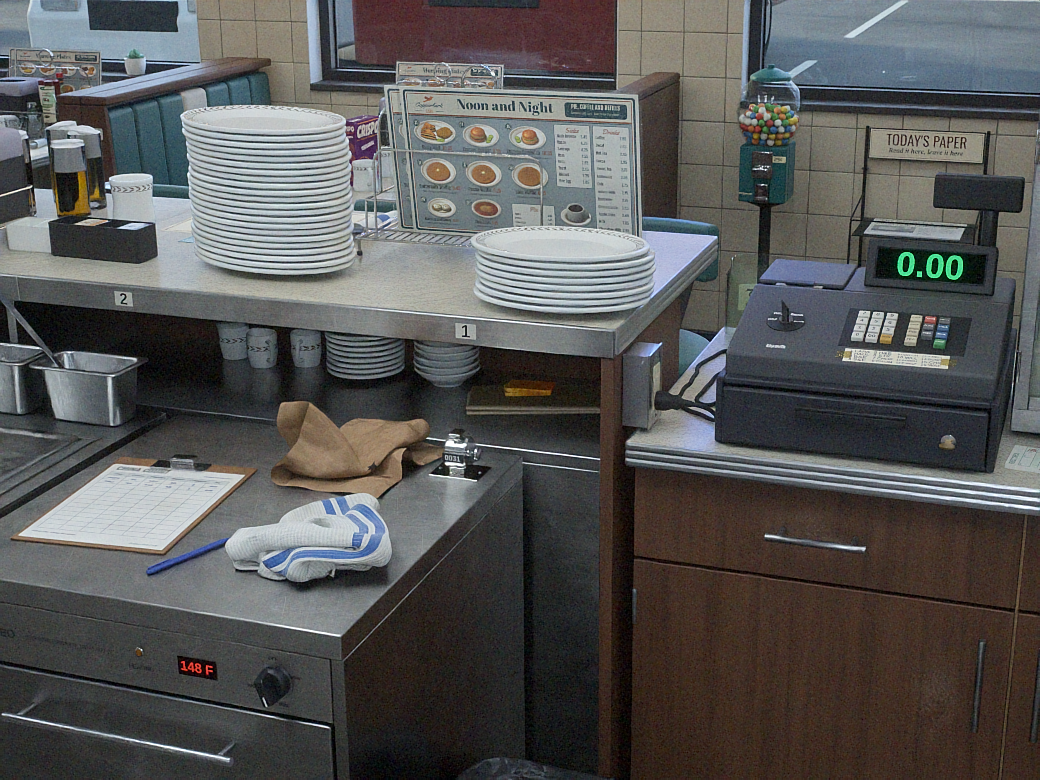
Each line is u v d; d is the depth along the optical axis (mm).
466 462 2361
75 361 2666
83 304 2683
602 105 2580
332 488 2325
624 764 2693
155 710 2022
